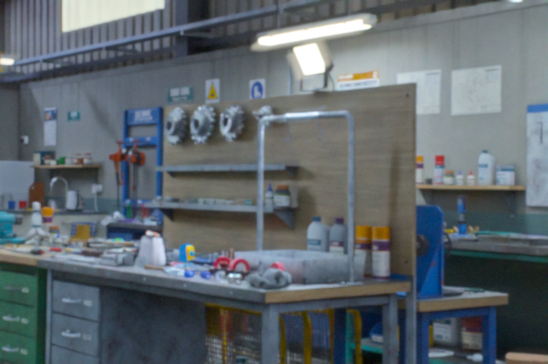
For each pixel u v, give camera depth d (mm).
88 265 4454
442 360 5988
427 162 7052
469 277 6737
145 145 10123
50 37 12456
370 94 4041
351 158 3706
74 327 4635
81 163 10874
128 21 10940
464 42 6804
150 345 4611
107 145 10748
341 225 4052
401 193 3893
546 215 6257
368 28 7546
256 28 9096
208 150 4956
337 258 3751
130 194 10345
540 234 6291
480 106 6680
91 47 10783
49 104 11873
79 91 11277
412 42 7189
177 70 9669
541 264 6282
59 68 11953
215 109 4913
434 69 7016
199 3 9760
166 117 5271
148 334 4605
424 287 3968
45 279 5028
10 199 11588
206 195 4963
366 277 3930
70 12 12036
